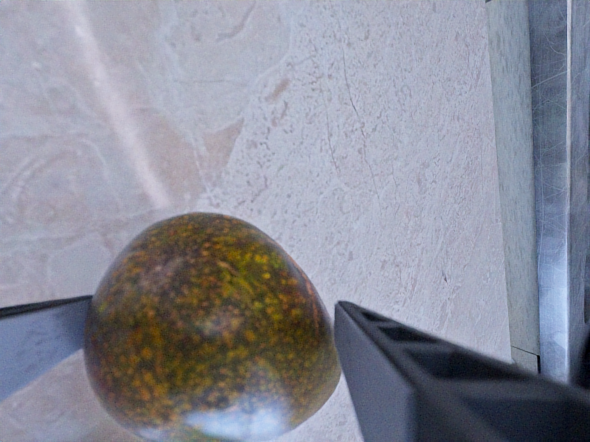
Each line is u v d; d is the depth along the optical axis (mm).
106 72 146
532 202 512
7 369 66
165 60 160
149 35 155
